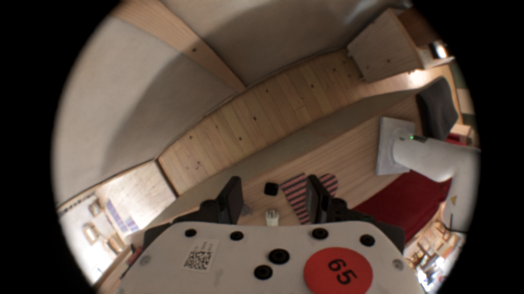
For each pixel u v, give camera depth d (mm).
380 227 56
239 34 419
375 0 225
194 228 50
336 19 466
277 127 1265
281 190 385
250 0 246
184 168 1442
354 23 519
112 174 751
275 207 401
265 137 1297
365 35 604
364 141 333
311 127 1034
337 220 61
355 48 818
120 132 472
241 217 420
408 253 1203
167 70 388
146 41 197
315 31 584
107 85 202
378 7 284
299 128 1253
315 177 111
